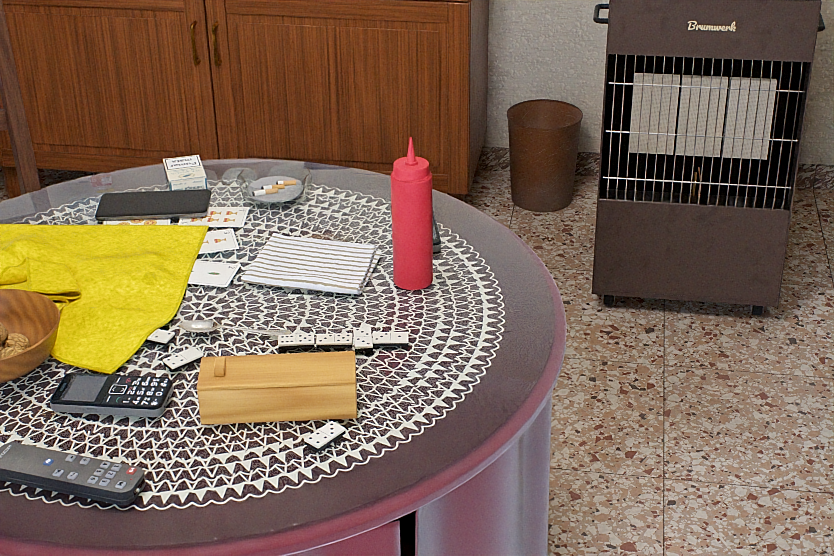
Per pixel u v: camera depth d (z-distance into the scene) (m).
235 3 3.276
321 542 1.374
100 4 3.334
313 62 3.321
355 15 3.242
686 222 2.997
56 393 1.554
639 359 2.986
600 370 2.950
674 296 3.093
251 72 3.361
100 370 1.616
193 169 2.058
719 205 2.971
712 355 2.996
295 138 3.432
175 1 3.299
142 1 3.312
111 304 1.749
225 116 3.431
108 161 3.550
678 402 2.842
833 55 3.532
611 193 3.029
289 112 3.399
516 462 1.588
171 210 1.962
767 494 2.576
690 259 3.040
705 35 2.782
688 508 2.543
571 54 3.643
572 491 2.590
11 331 1.668
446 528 1.538
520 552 1.710
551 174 3.548
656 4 2.767
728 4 2.743
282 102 3.388
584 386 2.897
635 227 3.023
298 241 1.879
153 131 3.487
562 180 3.571
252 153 3.473
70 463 1.431
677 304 3.188
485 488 1.546
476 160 3.567
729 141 2.930
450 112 3.326
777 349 3.014
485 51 3.603
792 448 2.700
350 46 3.285
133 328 1.689
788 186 2.979
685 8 2.761
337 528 1.378
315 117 3.394
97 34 3.378
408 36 3.249
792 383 2.898
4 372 1.549
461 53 3.246
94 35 3.380
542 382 1.598
